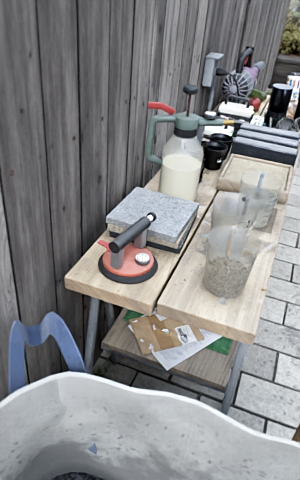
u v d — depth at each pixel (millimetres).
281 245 2344
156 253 1119
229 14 2069
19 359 796
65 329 822
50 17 753
